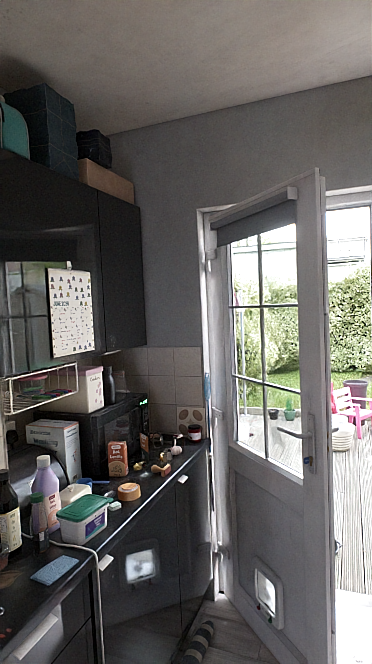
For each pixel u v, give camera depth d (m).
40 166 1.488
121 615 1.330
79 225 1.697
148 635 1.499
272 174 1.948
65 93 1.803
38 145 1.574
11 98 1.602
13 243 1.360
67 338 1.597
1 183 1.318
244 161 1.993
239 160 2.001
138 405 1.963
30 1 1.254
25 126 1.438
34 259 1.450
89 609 1.172
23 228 1.404
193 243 2.118
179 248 2.149
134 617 1.408
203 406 2.154
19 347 1.375
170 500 1.705
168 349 2.204
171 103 1.939
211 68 1.664
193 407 2.170
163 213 2.168
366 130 1.788
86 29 1.395
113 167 2.259
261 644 1.918
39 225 1.477
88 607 1.167
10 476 1.404
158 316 2.221
